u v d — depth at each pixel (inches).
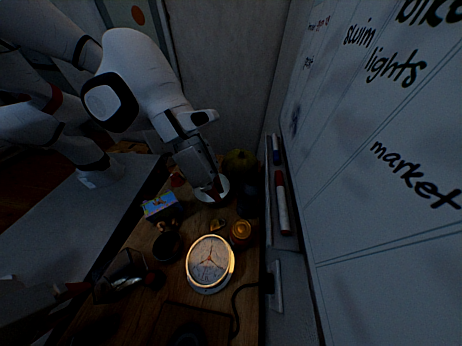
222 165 22.48
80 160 21.80
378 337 3.21
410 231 2.90
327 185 5.91
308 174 7.77
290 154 11.39
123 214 22.65
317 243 6.04
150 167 30.63
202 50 31.55
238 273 15.10
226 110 41.38
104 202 23.87
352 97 5.17
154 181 49.39
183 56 32.85
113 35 7.37
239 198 16.78
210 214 19.71
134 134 53.18
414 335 2.62
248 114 41.44
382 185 3.61
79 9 29.09
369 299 3.53
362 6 5.33
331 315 4.69
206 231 17.99
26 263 17.26
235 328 12.25
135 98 8.61
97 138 82.58
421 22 3.25
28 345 8.27
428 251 2.59
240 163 20.70
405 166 3.16
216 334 11.53
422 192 2.80
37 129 16.63
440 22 2.90
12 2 7.67
